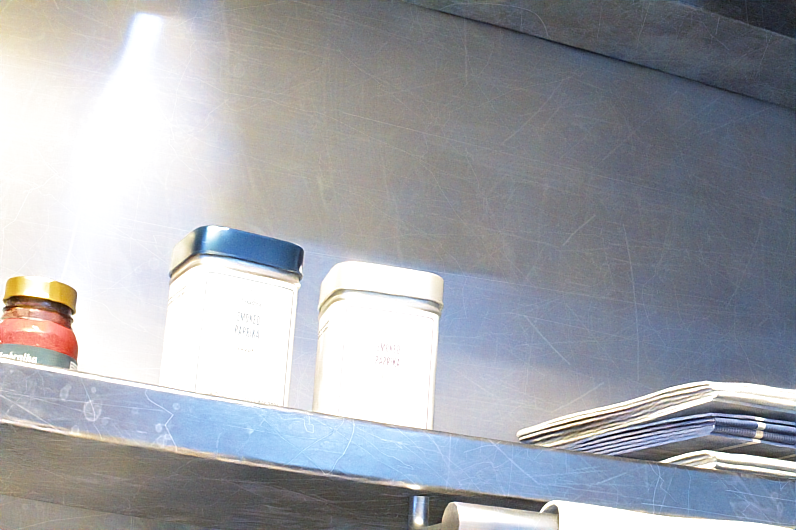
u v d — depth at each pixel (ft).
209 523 3.236
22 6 3.429
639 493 2.794
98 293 3.351
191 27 3.653
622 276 4.101
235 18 3.723
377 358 2.873
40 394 2.279
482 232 3.920
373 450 2.552
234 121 3.647
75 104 3.441
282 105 3.726
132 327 3.373
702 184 4.326
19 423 2.249
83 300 3.328
